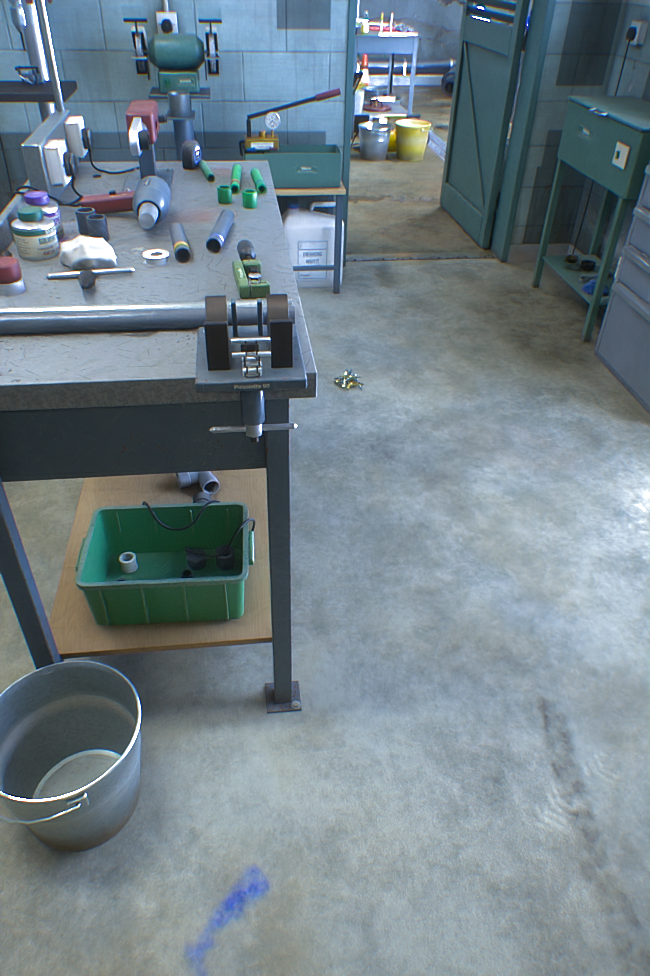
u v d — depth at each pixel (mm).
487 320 3284
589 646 1757
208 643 1505
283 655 1496
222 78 3193
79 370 1039
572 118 3088
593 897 1291
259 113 3064
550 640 1770
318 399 2686
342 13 3093
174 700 1609
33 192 1458
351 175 5308
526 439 2493
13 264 1227
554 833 1383
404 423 2562
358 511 2159
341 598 1870
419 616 1825
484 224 3971
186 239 1435
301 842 1360
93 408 1121
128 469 1202
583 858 1346
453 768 1489
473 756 1512
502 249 3855
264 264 1396
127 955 1204
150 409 1134
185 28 3060
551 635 1782
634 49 3165
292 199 3557
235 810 1408
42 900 1270
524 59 3435
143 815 1397
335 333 3145
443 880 1310
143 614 1521
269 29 3098
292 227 3361
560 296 3528
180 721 1566
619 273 2789
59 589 1617
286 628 1444
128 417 1138
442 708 1606
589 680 1675
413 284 3618
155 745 1519
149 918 1250
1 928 1233
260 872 1315
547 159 3581
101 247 1340
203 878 1305
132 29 2847
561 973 1194
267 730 1553
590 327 3074
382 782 1461
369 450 2421
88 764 1477
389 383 2794
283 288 1300
